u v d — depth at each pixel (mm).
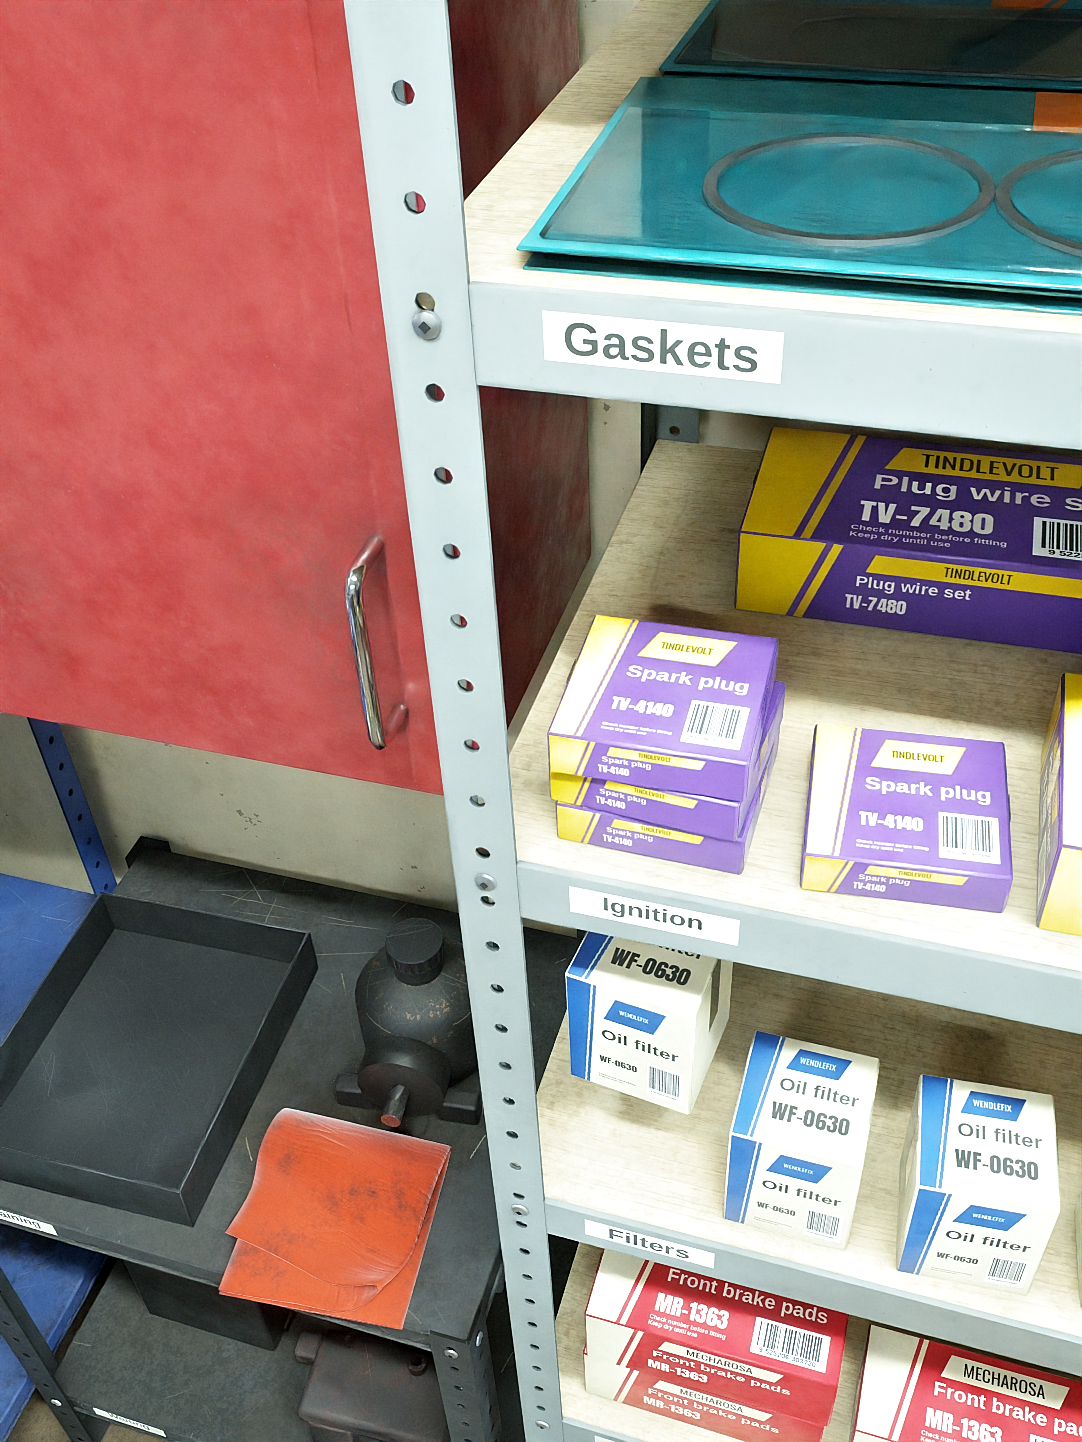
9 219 748
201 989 1447
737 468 1019
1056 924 680
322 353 743
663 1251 950
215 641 914
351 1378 1507
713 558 935
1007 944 680
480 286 522
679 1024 827
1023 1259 866
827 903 705
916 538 837
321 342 739
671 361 517
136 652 945
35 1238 1759
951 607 845
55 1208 1271
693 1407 1163
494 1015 828
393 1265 1200
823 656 852
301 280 718
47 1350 1592
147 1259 1252
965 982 687
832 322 489
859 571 847
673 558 938
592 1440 1201
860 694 824
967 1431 1102
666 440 1053
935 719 804
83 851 1555
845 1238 910
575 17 876
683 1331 1098
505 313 526
